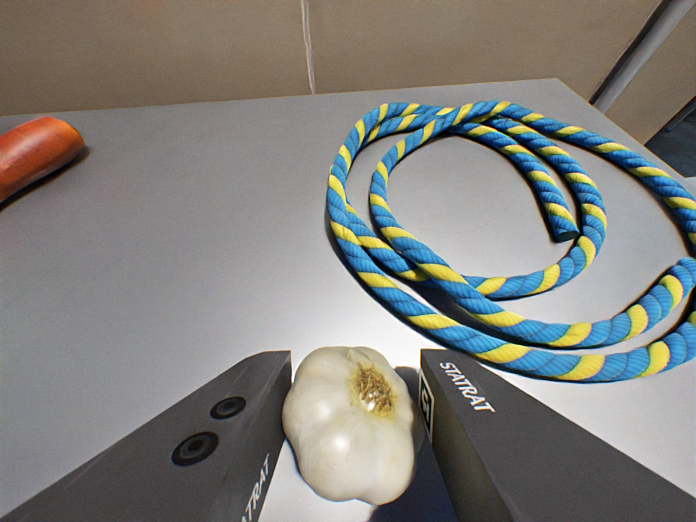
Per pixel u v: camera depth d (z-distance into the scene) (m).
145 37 0.245
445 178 0.188
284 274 0.143
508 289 0.128
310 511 0.092
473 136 0.211
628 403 0.112
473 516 0.053
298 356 0.120
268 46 0.266
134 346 0.121
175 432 0.058
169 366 0.117
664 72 0.367
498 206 0.174
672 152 2.004
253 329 0.126
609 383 0.116
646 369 0.110
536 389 0.114
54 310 0.130
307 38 0.268
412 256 0.128
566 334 0.116
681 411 0.110
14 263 0.144
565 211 0.156
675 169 1.893
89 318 0.128
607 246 0.157
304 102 0.243
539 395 0.113
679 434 0.106
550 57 0.323
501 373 0.117
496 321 0.116
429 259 0.123
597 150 0.203
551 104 0.248
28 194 0.173
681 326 0.124
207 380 0.114
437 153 0.204
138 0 0.225
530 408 0.064
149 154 0.197
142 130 0.214
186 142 0.206
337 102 0.244
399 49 0.289
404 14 0.264
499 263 0.149
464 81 0.330
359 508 0.092
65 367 0.116
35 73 0.253
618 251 0.155
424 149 0.206
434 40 0.287
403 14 0.264
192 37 0.251
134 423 0.105
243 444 0.055
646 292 0.141
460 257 0.151
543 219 0.168
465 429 0.058
